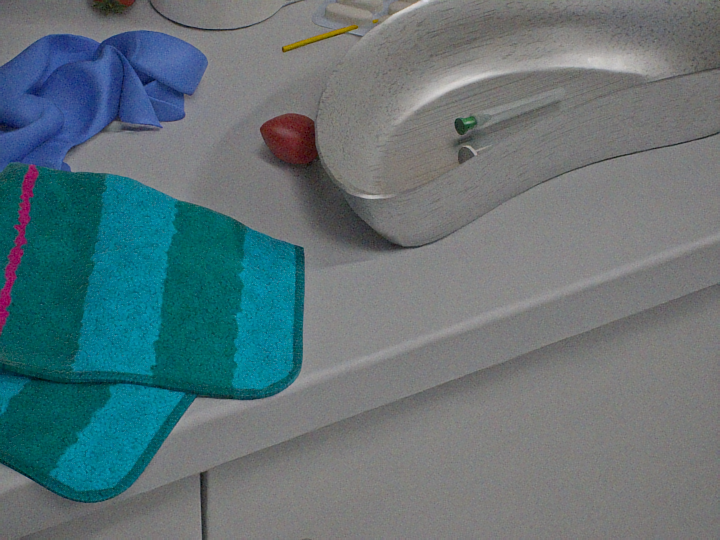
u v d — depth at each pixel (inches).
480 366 21.97
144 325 20.01
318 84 25.71
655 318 25.47
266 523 23.55
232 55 26.28
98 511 21.19
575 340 24.64
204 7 26.47
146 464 18.90
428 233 22.04
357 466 23.80
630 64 26.24
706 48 25.81
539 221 23.06
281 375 20.02
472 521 26.87
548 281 21.96
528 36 26.02
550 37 26.12
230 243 21.47
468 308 21.41
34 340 20.03
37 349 19.89
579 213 23.28
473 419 24.64
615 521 29.82
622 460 28.26
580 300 22.17
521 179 23.10
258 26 27.08
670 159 24.53
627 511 29.80
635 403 27.07
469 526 26.94
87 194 21.62
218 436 19.88
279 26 27.12
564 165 23.72
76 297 20.51
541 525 28.33
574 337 24.56
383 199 20.71
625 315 23.08
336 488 23.91
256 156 23.99
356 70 23.52
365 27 27.10
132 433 19.08
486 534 27.46
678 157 24.59
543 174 23.51
